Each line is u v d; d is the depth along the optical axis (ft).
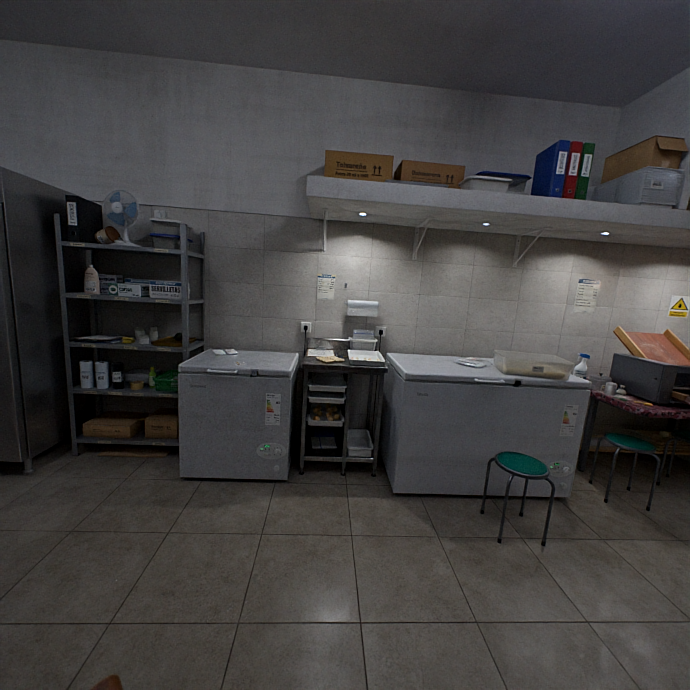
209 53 7.982
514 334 10.032
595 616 5.090
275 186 8.897
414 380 7.294
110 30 7.444
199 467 7.745
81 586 5.023
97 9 6.875
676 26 6.357
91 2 6.707
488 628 4.795
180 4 6.611
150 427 8.751
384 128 8.809
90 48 8.086
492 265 9.635
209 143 8.626
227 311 9.419
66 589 4.960
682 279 10.045
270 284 9.362
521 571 5.845
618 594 5.508
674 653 4.618
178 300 8.056
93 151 8.501
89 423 8.654
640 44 6.847
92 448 8.987
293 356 8.960
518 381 7.397
